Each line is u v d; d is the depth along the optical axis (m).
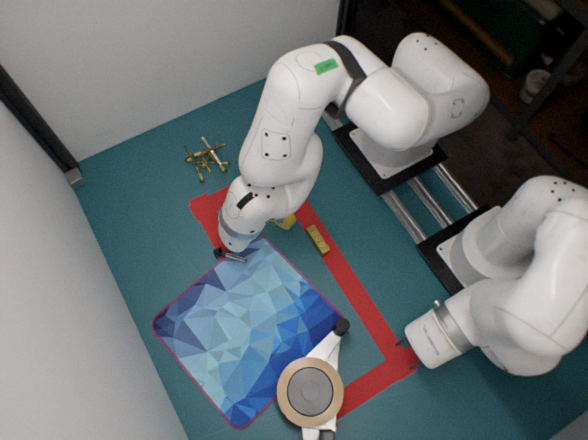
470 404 0.801
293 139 0.588
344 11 0.996
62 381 0.401
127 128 0.971
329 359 0.818
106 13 0.735
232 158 0.987
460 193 0.942
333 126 1.002
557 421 0.793
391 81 0.567
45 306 0.455
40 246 0.539
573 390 0.813
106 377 0.523
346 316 0.857
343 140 0.980
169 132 1.010
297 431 0.778
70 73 0.790
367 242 0.917
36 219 0.580
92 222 0.921
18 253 0.459
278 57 1.040
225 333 0.836
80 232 0.795
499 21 1.799
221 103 1.043
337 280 0.884
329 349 0.824
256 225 0.730
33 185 0.653
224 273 0.881
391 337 0.843
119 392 0.541
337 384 0.755
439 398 0.803
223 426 0.778
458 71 0.697
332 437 0.733
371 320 0.855
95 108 0.881
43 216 0.619
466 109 0.641
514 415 0.795
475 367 0.825
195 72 0.943
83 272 0.671
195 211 0.935
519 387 0.813
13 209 0.514
